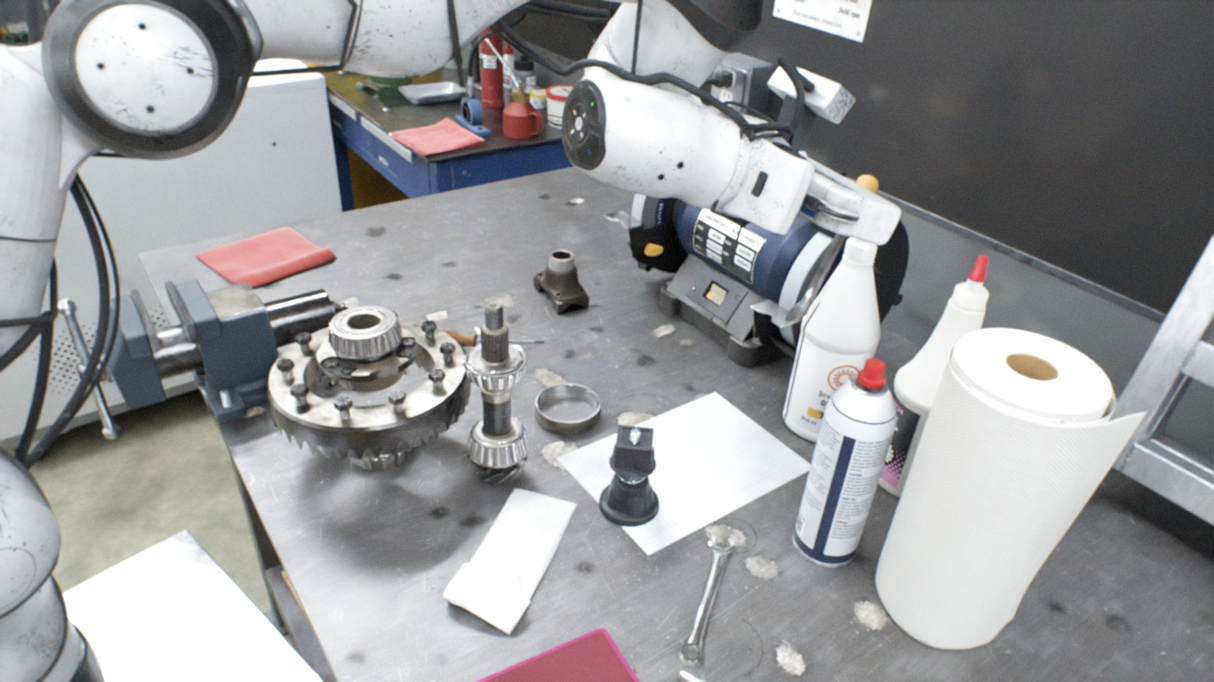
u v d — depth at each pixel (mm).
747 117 687
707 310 1165
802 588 799
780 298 1013
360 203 2595
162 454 2208
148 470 2152
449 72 2344
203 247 1336
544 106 2098
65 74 431
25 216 486
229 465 2188
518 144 1853
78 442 2228
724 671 714
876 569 826
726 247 1121
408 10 550
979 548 676
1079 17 1060
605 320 1213
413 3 549
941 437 672
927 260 1360
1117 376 1153
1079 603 802
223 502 2071
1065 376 641
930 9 1228
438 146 1793
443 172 1805
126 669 788
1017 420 609
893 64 1307
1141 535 889
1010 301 1257
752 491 914
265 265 1282
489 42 1878
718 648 734
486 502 875
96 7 428
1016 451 621
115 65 433
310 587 765
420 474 906
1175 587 827
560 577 793
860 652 739
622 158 627
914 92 1290
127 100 441
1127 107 1043
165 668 792
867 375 724
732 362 1136
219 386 961
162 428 2300
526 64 2119
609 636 734
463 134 1853
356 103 2045
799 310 710
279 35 532
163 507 2043
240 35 484
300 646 1501
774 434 1004
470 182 1859
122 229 1980
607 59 669
